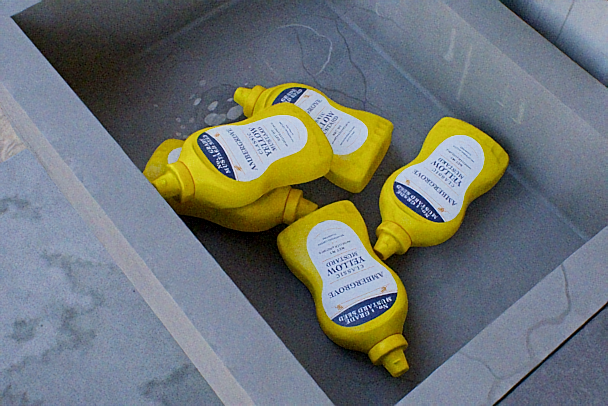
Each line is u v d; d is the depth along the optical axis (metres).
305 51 1.009
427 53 0.934
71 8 0.874
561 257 0.871
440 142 0.881
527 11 0.895
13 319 1.312
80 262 1.366
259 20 1.033
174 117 0.952
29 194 1.431
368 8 0.983
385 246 0.828
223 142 0.784
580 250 0.708
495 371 0.650
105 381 1.264
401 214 0.829
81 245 1.382
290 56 1.004
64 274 1.354
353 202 0.899
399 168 0.924
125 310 1.324
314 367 0.801
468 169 0.863
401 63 0.993
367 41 1.020
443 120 0.903
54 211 1.415
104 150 0.748
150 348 1.292
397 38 0.968
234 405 0.753
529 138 0.867
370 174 0.900
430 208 0.837
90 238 1.390
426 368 0.804
